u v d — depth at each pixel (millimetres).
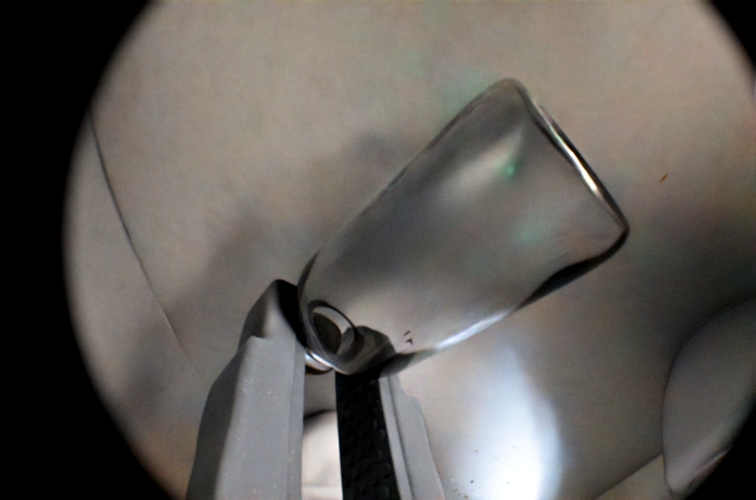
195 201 97
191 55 72
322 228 99
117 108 80
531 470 204
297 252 106
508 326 119
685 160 78
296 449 54
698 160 78
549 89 72
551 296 109
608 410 152
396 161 85
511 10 63
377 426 77
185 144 86
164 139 85
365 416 81
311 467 126
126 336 108
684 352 108
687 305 108
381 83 74
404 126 80
